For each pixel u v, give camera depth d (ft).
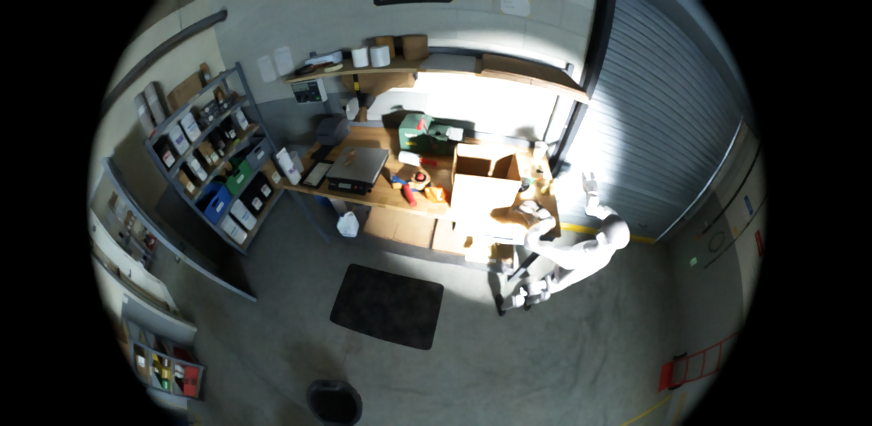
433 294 5.551
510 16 2.727
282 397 3.223
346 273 5.945
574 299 5.115
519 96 4.029
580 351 4.043
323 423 2.697
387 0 2.880
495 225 3.539
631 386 2.567
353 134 5.354
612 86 2.857
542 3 2.288
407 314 5.199
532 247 2.672
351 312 5.185
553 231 3.390
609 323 4.360
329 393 3.629
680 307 3.520
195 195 3.677
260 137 6.345
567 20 2.362
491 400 3.587
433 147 4.457
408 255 5.796
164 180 2.958
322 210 7.466
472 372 4.159
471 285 5.712
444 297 5.521
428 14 3.059
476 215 3.657
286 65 4.289
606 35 2.066
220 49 3.533
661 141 3.068
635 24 1.538
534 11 2.483
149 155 2.104
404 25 3.322
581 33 2.443
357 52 3.014
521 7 2.502
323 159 4.562
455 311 5.258
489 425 3.085
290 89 4.957
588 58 2.770
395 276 5.907
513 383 3.829
